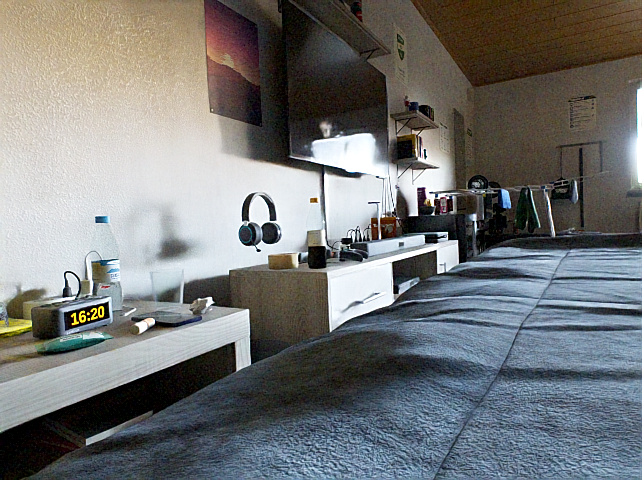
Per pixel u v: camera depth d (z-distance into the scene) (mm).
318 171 2136
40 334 741
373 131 2478
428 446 146
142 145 1247
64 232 1049
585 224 5314
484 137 5859
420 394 181
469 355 219
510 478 126
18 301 958
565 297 393
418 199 3289
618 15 3961
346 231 2398
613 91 5093
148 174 1263
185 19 1398
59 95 1044
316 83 1914
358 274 1463
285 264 1400
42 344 677
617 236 1000
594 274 531
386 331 255
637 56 4958
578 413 162
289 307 1350
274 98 1821
